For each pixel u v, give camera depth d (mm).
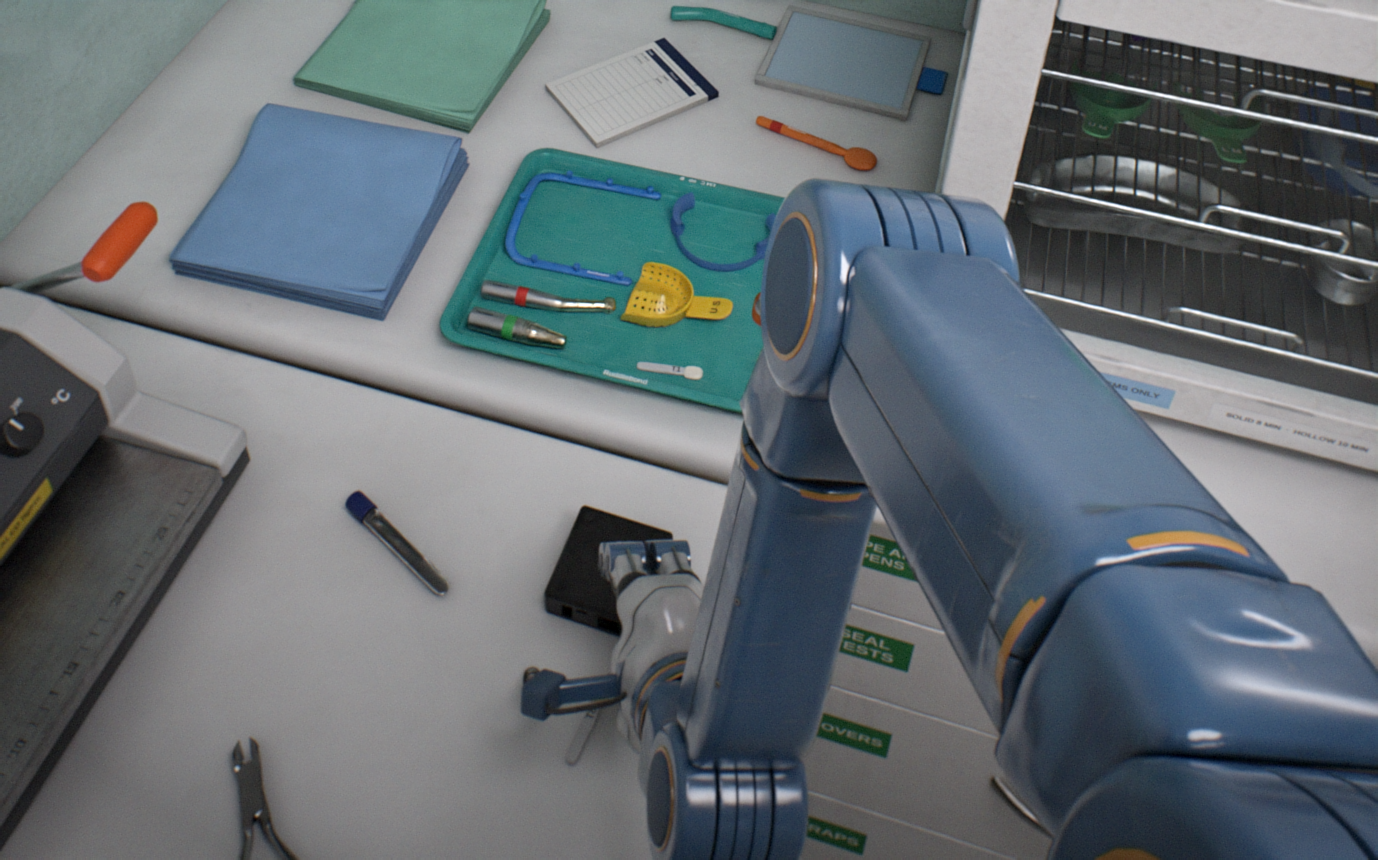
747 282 1261
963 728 1283
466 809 908
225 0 1553
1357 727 352
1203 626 366
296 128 1343
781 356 612
